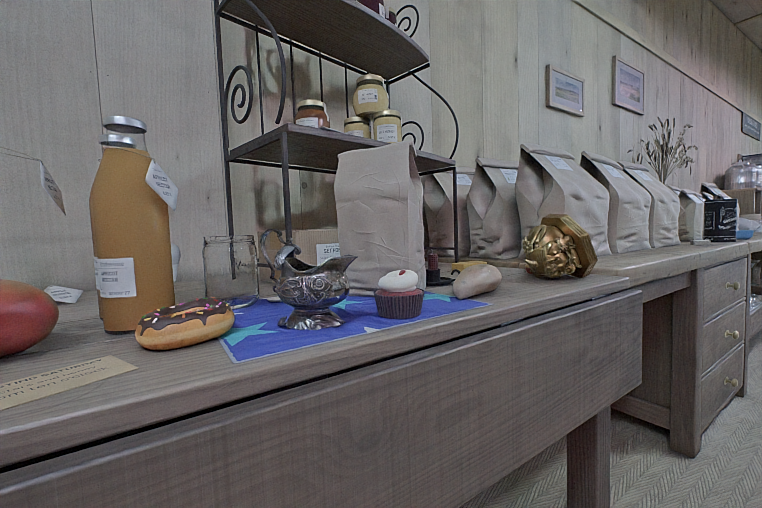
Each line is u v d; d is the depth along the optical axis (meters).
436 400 0.407
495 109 1.734
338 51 1.091
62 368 0.330
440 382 0.410
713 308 1.340
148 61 0.930
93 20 0.864
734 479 1.154
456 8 1.561
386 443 0.368
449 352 0.417
